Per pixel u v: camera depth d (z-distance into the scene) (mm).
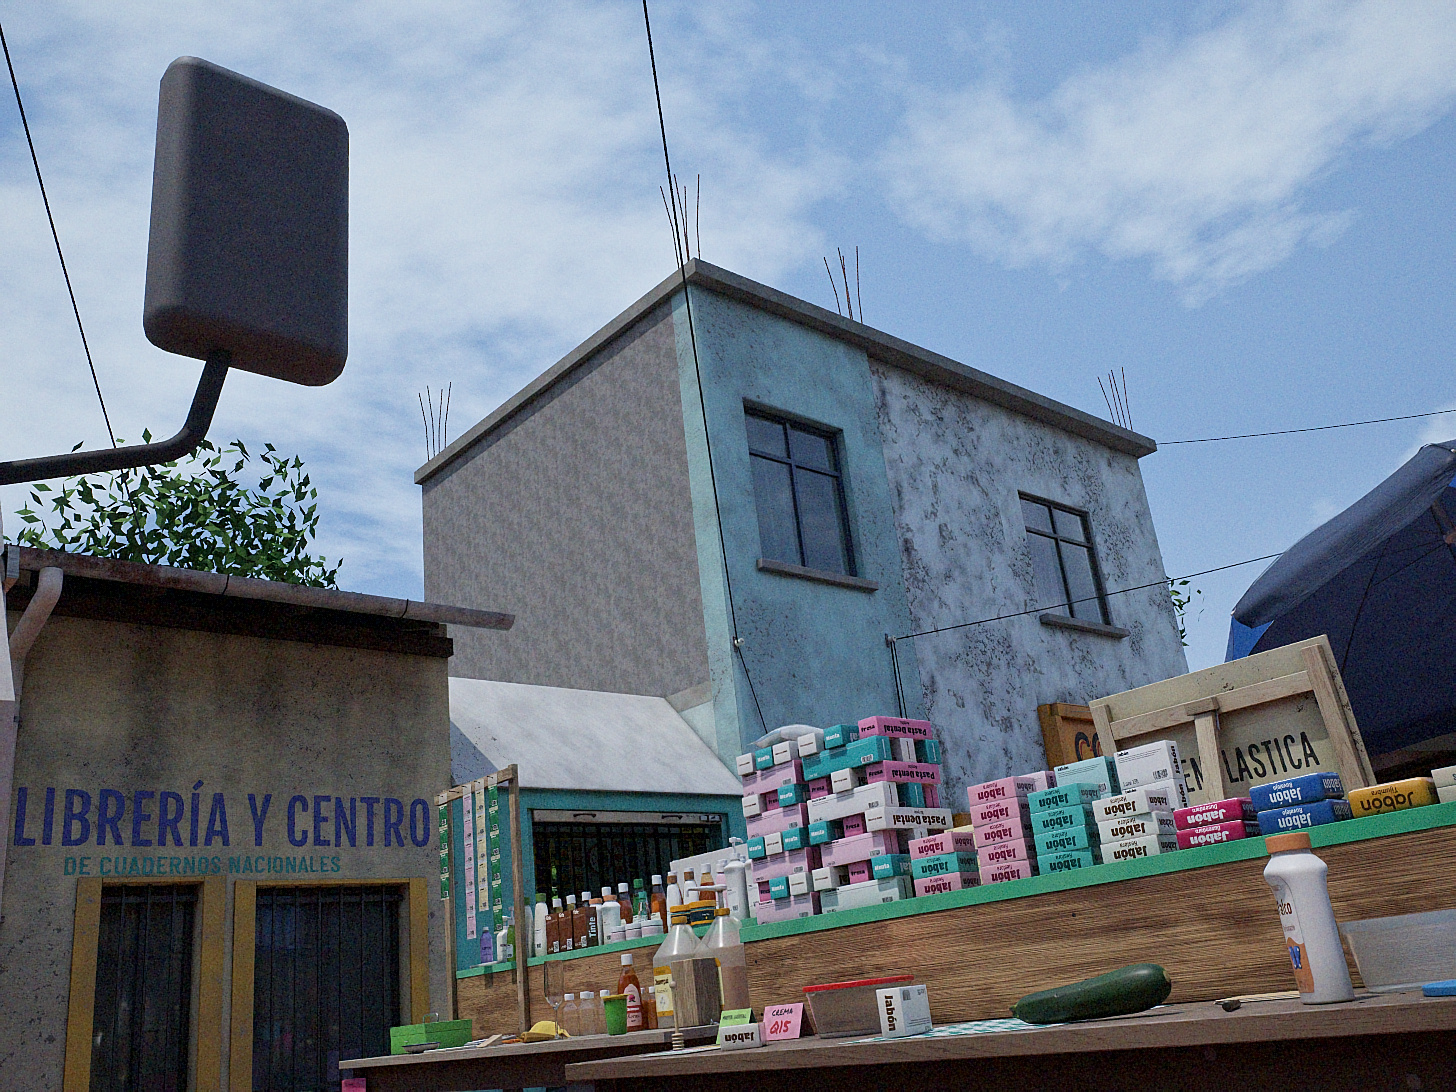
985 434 10568
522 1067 3472
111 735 5113
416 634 6152
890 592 8849
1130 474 12117
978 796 1991
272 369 811
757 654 7748
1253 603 3429
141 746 5177
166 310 758
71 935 4773
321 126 877
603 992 3396
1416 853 1445
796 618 8100
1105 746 3497
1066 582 10728
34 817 4826
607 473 8925
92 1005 4731
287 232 829
